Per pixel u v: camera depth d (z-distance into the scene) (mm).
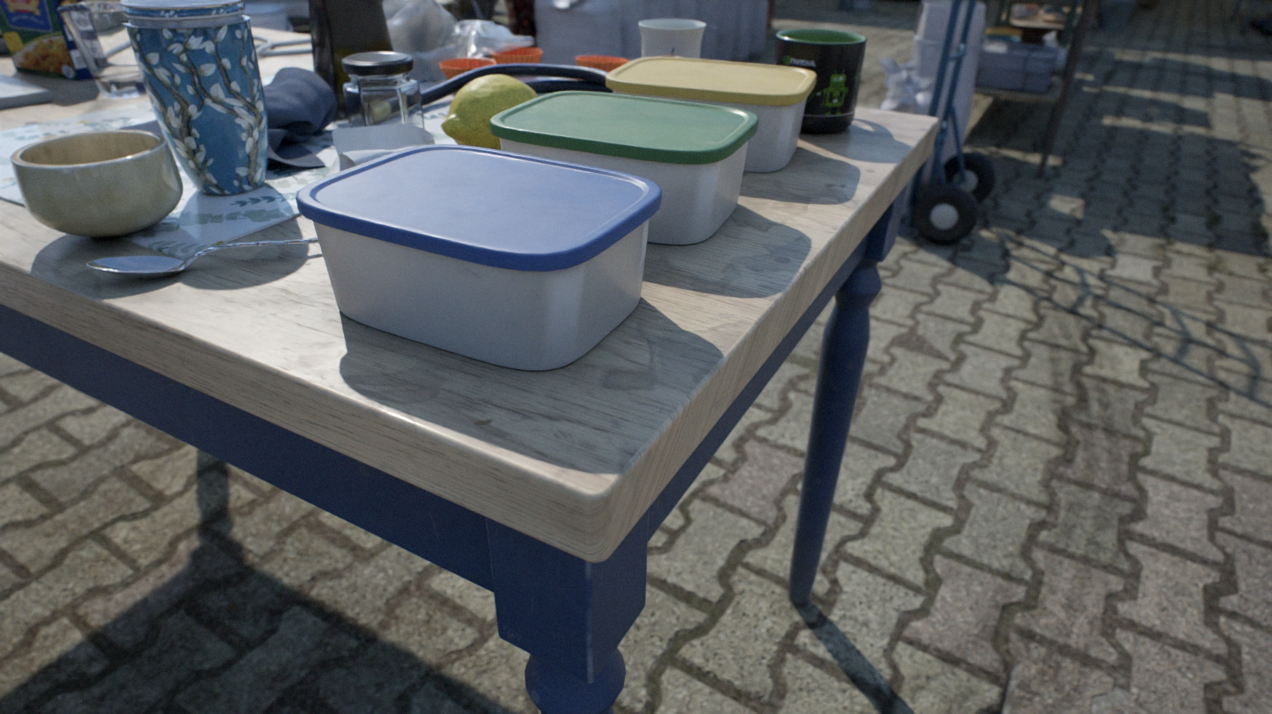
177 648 1157
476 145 675
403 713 1074
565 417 364
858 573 1307
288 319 443
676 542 1366
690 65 760
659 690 1113
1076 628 1215
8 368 1817
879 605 1249
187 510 1412
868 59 5477
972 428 1672
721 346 424
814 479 1103
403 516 475
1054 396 1780
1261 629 1224
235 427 532
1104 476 1538
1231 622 1230
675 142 523
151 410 588
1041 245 2565
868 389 1797
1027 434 1658
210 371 429
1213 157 3497
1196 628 1220
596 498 319
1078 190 3060
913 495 1485
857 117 871
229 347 415
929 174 2849
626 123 564
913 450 1605
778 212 605
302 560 1312
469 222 391
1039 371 1879
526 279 367
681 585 1278
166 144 535
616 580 406
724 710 1083
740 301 472
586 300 393
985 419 1704
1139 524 1421
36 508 1411
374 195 423
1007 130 3842
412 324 416
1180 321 2115
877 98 4416
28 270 494
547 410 369
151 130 725
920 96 2606
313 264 508
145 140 556
